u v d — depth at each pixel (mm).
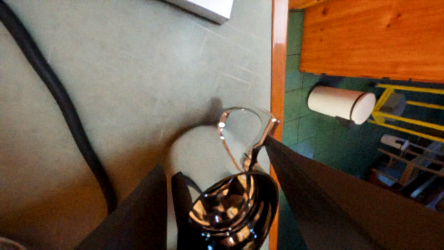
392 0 747
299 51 1275
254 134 163
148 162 125
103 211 123
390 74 817
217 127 118
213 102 132
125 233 56
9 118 85
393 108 1643
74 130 93
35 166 96
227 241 100
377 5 799
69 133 98
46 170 99
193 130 113
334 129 1884
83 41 87
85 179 110
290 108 1450
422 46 698
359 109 1135
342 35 977
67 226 116
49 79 82
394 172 3512
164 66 108
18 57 79
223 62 124
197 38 110
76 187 109
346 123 1218
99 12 86
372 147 2537
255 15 122
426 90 1468
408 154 3506
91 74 93
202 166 82
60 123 94
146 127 116
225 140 102
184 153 97
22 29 74
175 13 100
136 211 64
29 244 109
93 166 104
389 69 816
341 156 2193
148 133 118
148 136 119
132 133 113
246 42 126
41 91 86
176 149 104
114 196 119
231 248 96
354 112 1144
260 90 148
